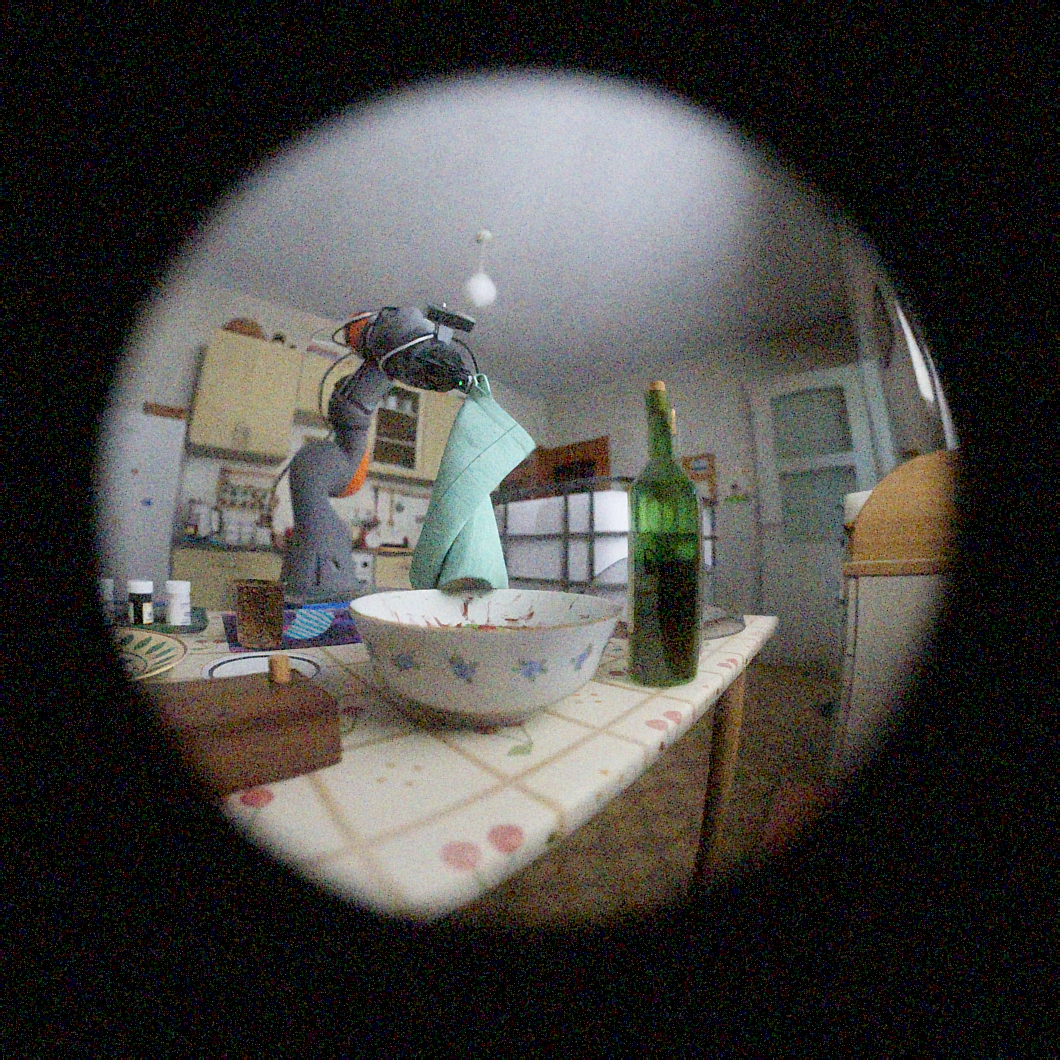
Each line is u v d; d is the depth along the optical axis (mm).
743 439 2799
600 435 3809
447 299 2434
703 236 1741
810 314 2262
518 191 1542
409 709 275
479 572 397
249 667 301
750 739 1396
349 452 1048
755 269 1930
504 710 227
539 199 1592
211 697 156
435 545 423
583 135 1214
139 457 1288
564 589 1651
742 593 2697
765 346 2686
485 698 219
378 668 247
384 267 2058
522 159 1352
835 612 2110
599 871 754
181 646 276
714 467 2944
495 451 442
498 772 192
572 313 2605
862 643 517
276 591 399
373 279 2161
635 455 3505
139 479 1287
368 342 760
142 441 1299
